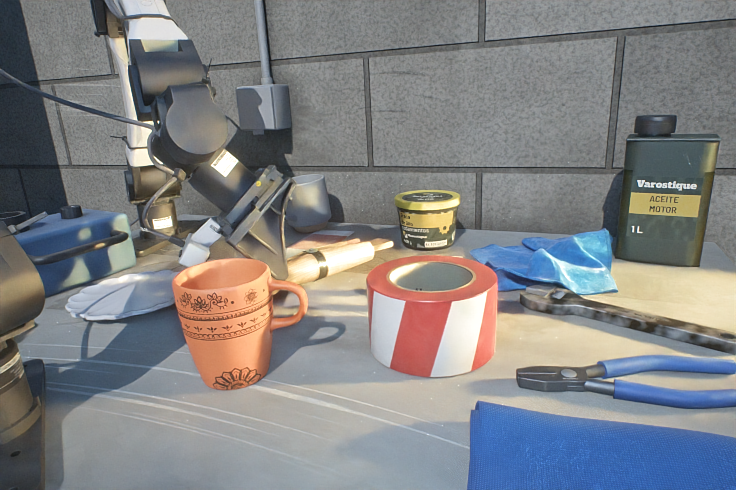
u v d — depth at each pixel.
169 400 0.403
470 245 0.764
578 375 0.388
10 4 1.127
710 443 0.298
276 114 0.893
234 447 0.344
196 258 0.526
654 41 0.693
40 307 0.350
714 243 0.713
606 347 0.449
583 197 0.789
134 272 0.721
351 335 0.497
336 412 0.377
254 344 0.402
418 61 0.823
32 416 0.362
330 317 0.540
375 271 0.466
